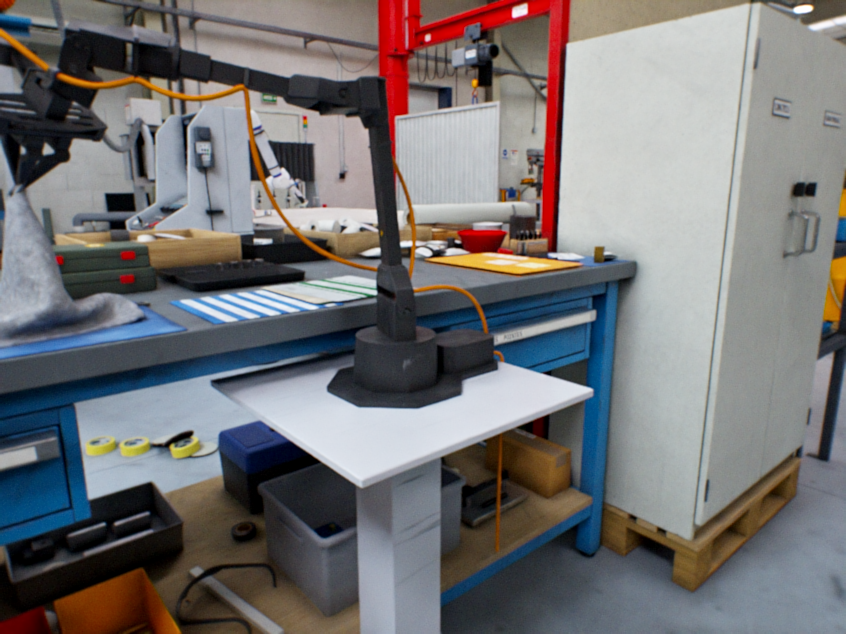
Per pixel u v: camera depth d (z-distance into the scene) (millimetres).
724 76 1294
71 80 662
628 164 1498
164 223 3229
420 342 851
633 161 1487
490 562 1370
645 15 1860
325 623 1160
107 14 6964
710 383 1419
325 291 1059
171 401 2916
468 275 1276
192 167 3277
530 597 1522
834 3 11558
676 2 1963
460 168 7286
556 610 1475
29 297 749
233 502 1605
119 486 2090
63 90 679
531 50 11754
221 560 1356
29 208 752
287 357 934
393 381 848
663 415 1524
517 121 11832
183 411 2786
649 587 1558
